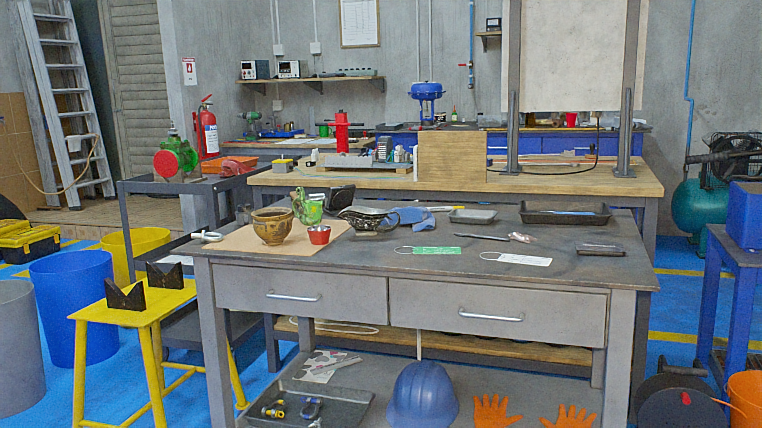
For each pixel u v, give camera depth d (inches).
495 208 75.02
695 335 107.03
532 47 85.39
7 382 87.41
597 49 82.76
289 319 98.58
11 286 95.46
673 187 165.86
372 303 57.37
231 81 186.39
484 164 78.66
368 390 77.61
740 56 153.43
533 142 147.72
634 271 50.54
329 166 93.00
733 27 152.41
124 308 74.84
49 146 211.71
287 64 181.10
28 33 192.58
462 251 57.78
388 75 184.09
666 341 105.16
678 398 69.51
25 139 202.30
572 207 71.37
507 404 73.25
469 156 79.04
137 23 206.53
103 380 98.46
